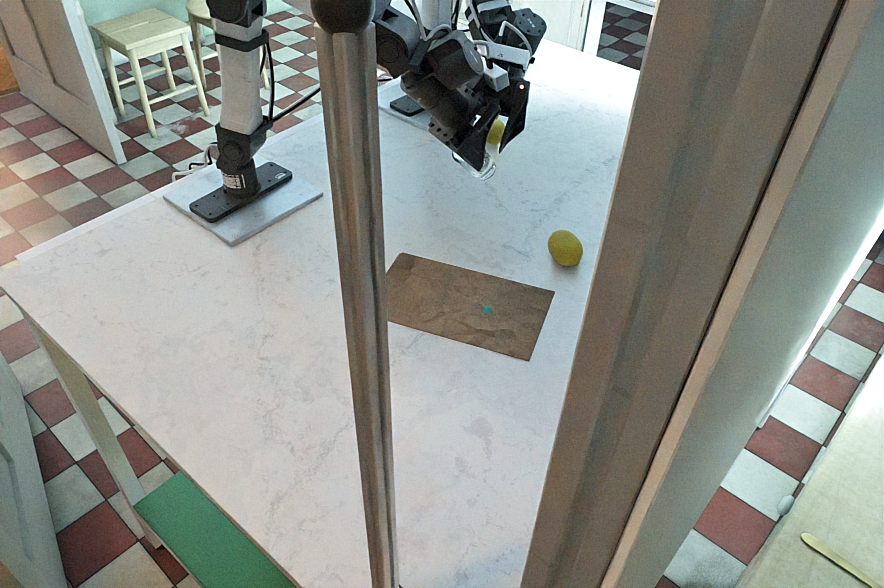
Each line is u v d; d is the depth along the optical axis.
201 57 3.479
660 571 0.664
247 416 0.915
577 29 3.119
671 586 1.680
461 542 0.789
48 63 3.026
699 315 0.199
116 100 3.302
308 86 3.644
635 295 0.216
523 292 1.108
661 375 0.222
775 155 0.161
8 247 2.595
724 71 0.168
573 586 0.335
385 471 0.531
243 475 0.848
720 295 0.191
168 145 3.168
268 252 1.172
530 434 0.903
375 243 0.375
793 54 0.147
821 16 0.140
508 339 1.029
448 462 0.869
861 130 0.213
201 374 0.968
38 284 1.100
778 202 0.166
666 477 0.253
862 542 0.856
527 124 1.524
